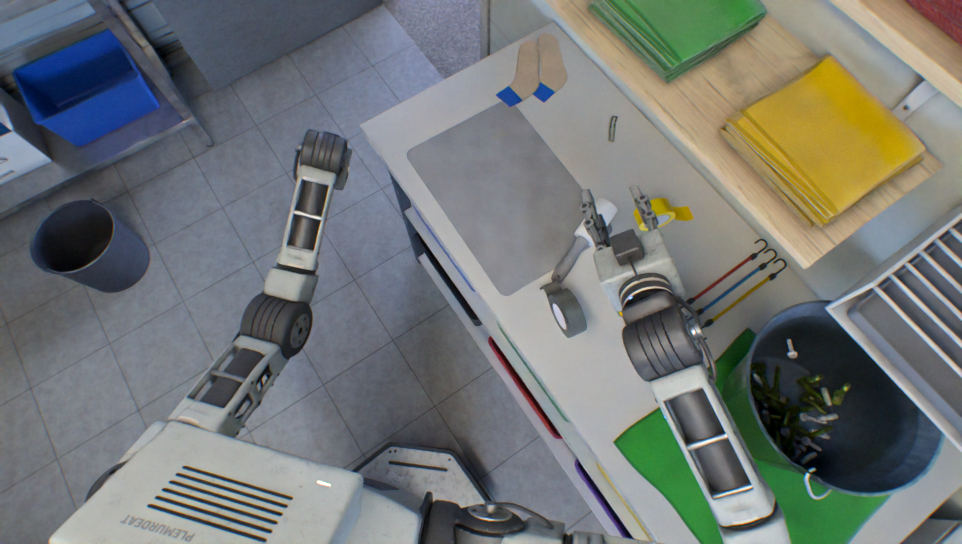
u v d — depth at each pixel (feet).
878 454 3.218
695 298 4.030
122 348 6.919
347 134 8.107
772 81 2.925
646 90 2.901
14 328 7.013
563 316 3.736
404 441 6.513
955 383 2.498
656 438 3.690
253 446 1.634
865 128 2.612
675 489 3.572
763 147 2.593
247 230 7.527
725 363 3.876
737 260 4.179
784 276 4.132
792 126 2.627
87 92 7.554
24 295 7.177
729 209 4.339
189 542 1.351
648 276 2.189
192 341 6.954
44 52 7.374
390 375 6.800
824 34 2.946
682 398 2.015
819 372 3.759
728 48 3.007
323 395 6.709
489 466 6.412
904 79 2.723
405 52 8.679
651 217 2.460
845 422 3.608
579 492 6.311
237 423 2.729
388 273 7.298
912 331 2.587
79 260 7.187
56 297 7.167
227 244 7.449
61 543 1.304
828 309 2.643
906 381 2.510
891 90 2.806
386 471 5.584
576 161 4.499
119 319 7.059
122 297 7.168
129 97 7.049
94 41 7.146
